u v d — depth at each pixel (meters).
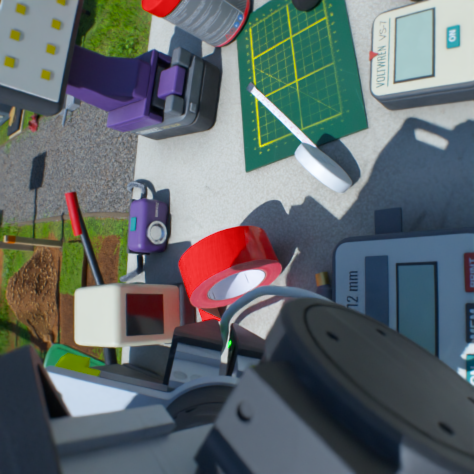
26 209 3.080
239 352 0.203
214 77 0.436
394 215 0.267
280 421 0.054
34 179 3.007
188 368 0.188
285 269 0.358
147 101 0.417
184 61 0.406
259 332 0.371
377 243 0.253
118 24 2.284
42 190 2.845
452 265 0.219
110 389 0.166
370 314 0.250
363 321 0.096
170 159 0.496
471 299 0.210
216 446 0.060
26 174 3.175
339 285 0.269
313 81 0.352
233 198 0.412
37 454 0.054
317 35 0.354
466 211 0.257
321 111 0.344
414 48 0.259
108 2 2.462
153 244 0.464
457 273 0.217
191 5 0.381
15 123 3.445
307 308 0.084
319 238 0.337
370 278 0.253
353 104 0.322
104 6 2.487
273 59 0.389
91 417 0.083
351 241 0.266
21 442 0.055
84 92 0.404
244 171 0.406
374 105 0.312
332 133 0.334
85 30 2.670
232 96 0.429
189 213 0.459
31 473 0.051
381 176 0.303
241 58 0.421
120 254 1.974
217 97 0.446
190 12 0.387
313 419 0.053
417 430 0.054
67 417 0.080
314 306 0.089
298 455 0.051
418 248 0.234
